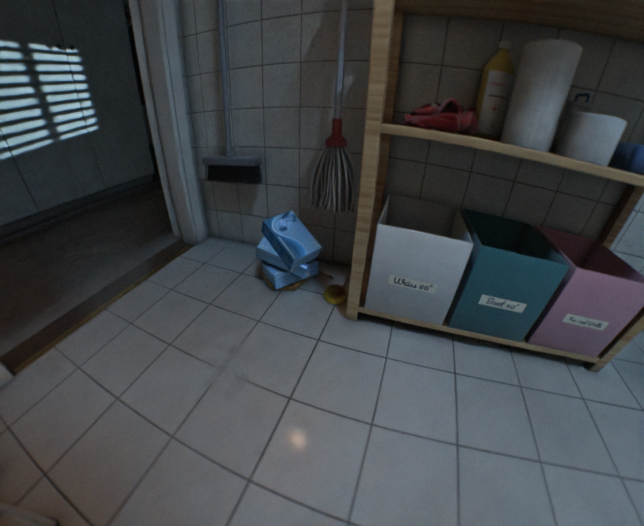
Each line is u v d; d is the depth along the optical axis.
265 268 0.905
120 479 0.357
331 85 0.716
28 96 1.127
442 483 0.393
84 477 0.345
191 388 0.547
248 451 0.440
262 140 0.890
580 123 0.393
